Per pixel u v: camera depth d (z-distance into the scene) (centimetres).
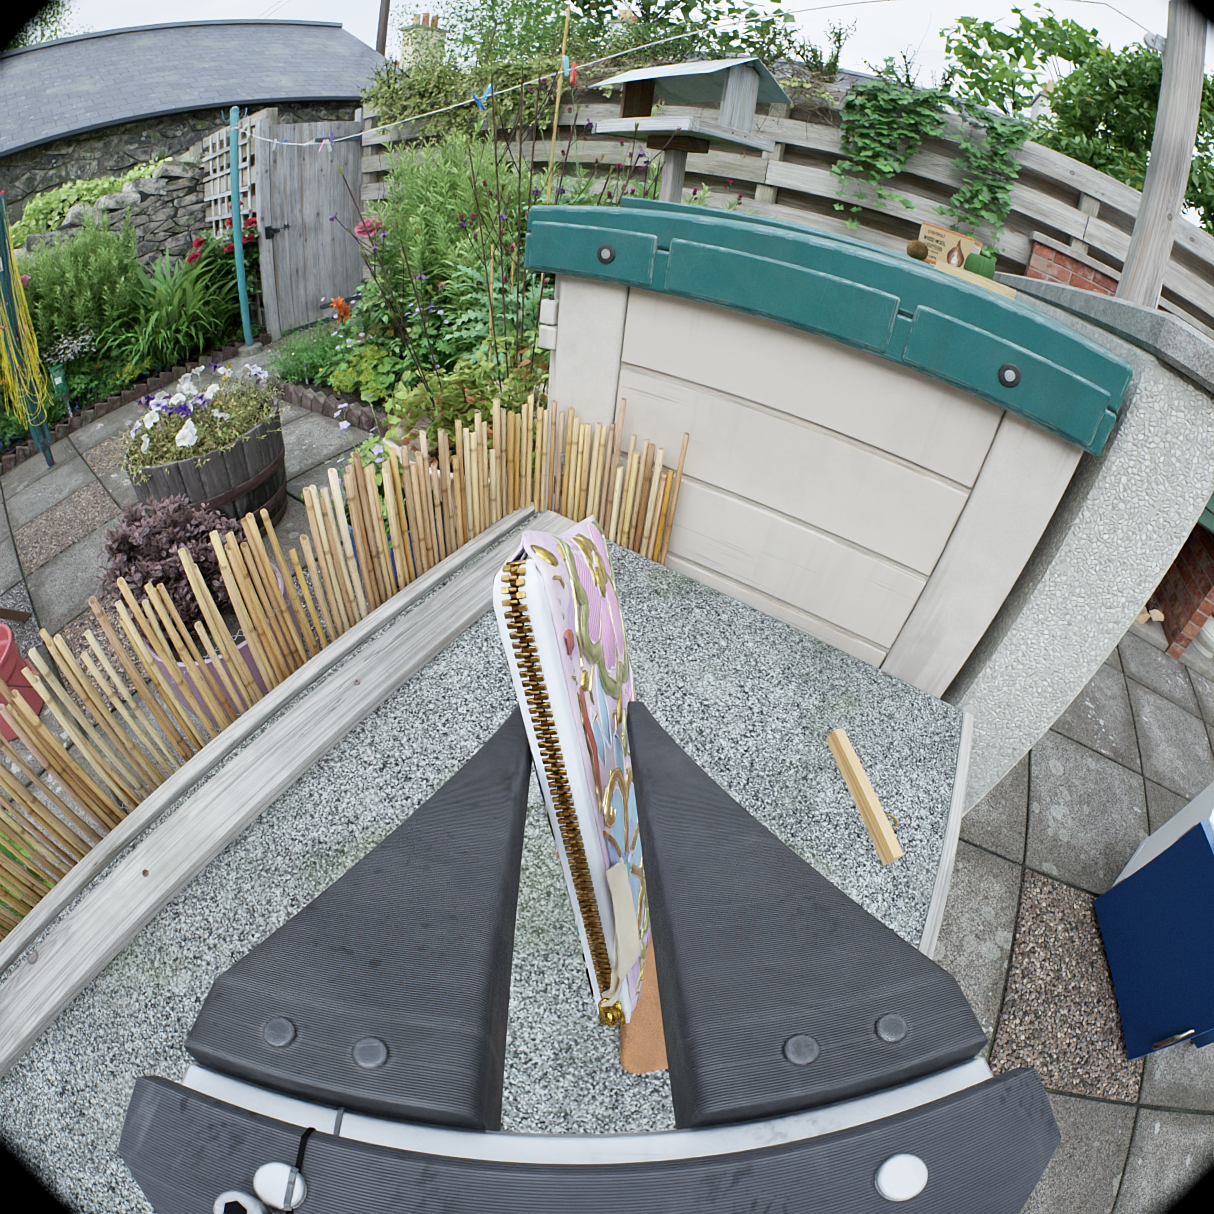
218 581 111.6
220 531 114.1
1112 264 175.1
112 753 40.6
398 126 317.3
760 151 242.8
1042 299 87.4
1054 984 87.7
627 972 12.7
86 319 249.7
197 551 105.6
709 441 70.7
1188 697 170.4
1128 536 45.9
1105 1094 60.5
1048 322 39.6
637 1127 29.6
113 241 259.0
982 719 69.0
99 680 37.8
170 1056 24.7
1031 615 57.9
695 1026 5.4
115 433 250.4
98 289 255.7
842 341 52.8
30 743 31.0
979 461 53.4
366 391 241.6
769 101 119.3
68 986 23.7
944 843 51.0
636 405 73.2
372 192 365.6
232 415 158.5
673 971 6.4
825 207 245.9
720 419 68.2
